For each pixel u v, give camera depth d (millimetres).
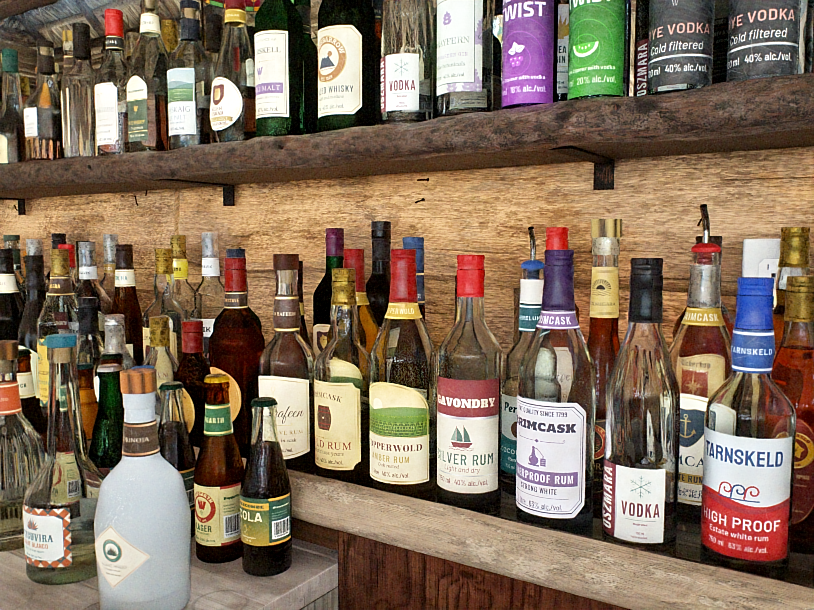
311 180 1376
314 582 855
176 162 1195
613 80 844
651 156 1007
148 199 1646
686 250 1005
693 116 750
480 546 762
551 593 734
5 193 1705
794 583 632
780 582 629
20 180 1455
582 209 1083
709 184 986
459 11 935
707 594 641
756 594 624
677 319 1032
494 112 888
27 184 1464
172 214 1601
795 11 742
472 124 894
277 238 1429
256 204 1459
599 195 1069
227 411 893
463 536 775
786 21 739
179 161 1191
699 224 987
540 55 888
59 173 1377
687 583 652
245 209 1471
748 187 959
